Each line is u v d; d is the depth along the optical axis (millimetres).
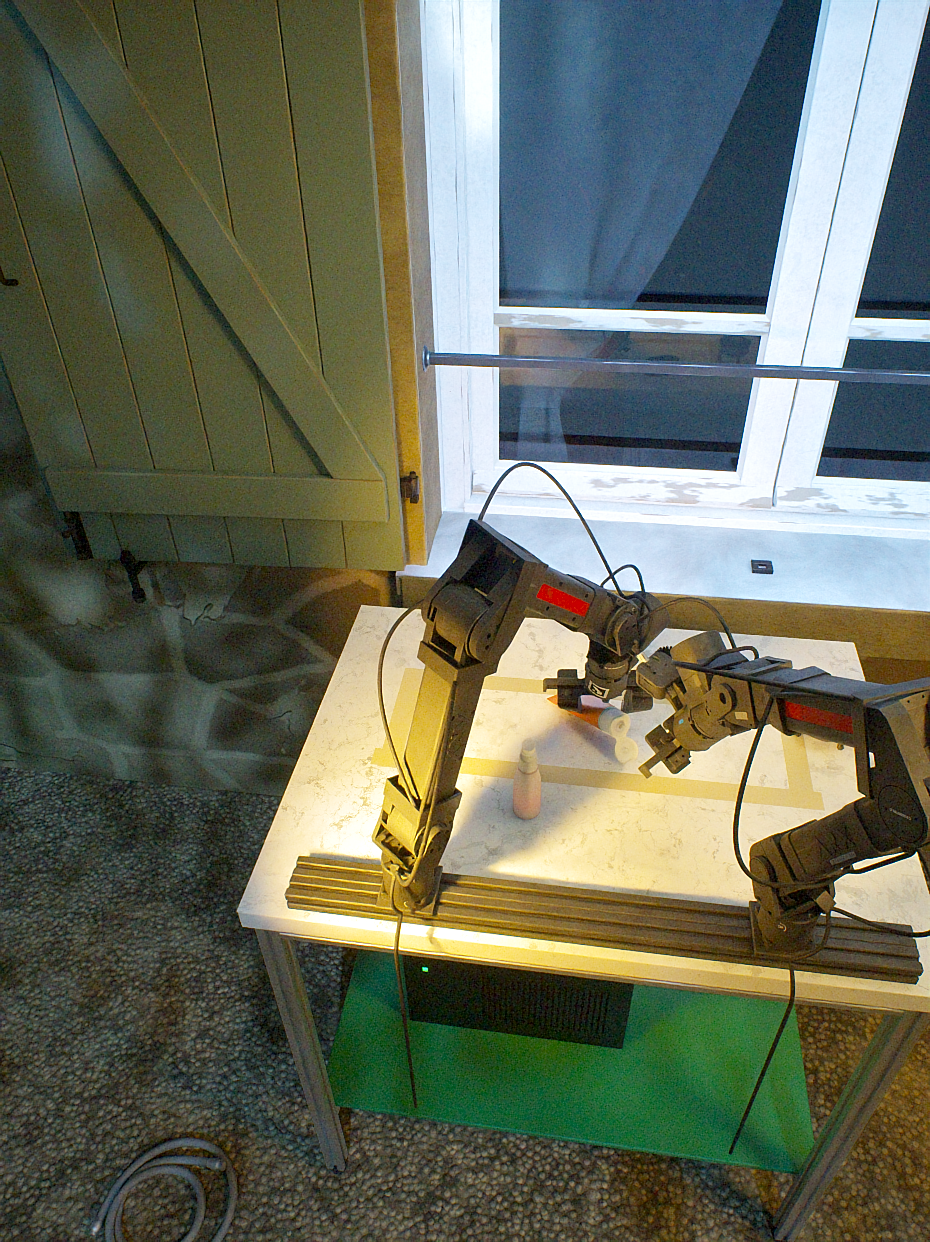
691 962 1022
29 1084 1751
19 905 2083
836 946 1001
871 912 1069
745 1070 1525
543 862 1138
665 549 1800
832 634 1702
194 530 1730
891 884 1099
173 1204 1578
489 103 1492
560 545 1820
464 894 1067
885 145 1444
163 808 2311
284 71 1228
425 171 1493
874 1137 1642
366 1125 1680
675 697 1082
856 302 1614
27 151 1326
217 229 1349
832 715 797
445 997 1539
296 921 1082
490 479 1923
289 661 2028
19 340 1519
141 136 1278
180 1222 1555
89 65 1227
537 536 1849
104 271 1429
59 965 1958
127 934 2017
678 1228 1533
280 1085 1743
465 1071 1535
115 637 2064
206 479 1629
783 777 1243
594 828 1179
